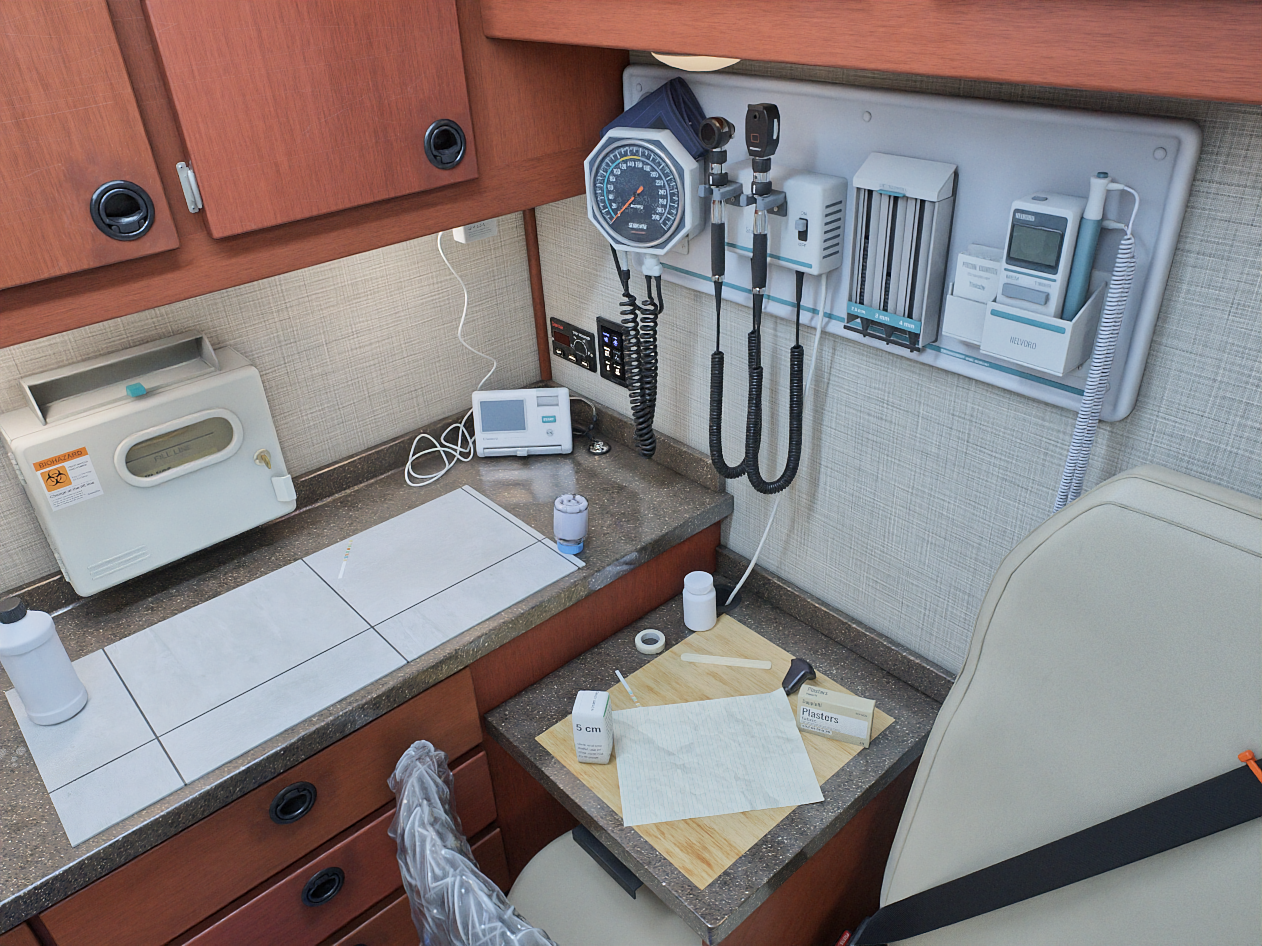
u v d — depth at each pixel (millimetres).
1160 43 666
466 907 1051
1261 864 937
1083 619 1012
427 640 1341
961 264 1076
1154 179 926
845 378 1352
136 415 1318
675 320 1587
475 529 1581
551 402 1761
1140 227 953
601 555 1505
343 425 1683
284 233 1172
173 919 1179
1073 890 1105
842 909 1444
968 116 1044
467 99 1251
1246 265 912
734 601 1662
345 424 1685
